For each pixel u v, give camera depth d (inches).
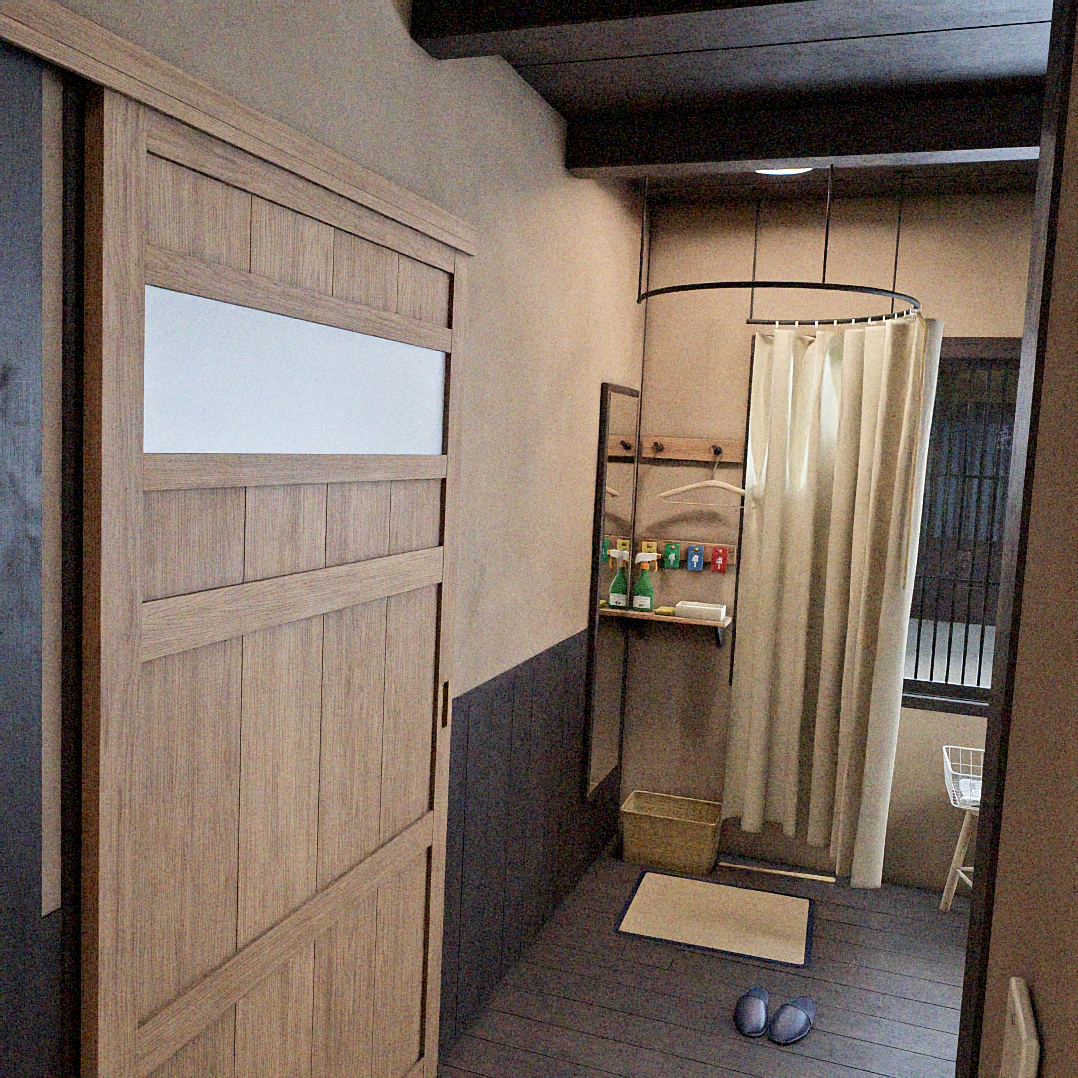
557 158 111.49
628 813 147.95
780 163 107.78
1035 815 23.77
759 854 152.53
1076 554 21.12
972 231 136.40
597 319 129.90
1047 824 21.98
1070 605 21.34
